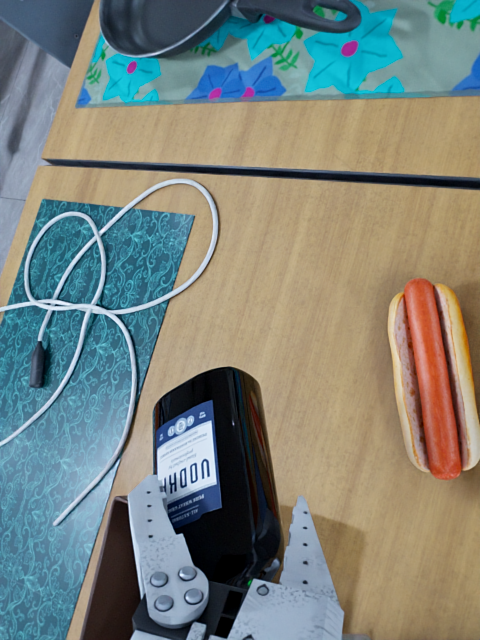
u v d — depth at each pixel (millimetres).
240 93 519
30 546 529
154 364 501
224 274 483
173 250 518
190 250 509
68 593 493
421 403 346
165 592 181
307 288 438
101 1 601
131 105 597
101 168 602
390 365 390
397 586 355
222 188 506
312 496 398
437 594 342
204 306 486
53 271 602
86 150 621
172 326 500
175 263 514
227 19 535
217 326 474
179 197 531
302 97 481
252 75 517
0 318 634
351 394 400
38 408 566
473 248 378
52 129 665
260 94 506
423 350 344
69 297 579
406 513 363
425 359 343
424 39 432
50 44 801
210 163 520
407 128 424
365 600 364
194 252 506
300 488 404
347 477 388
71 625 484
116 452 494
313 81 479
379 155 431
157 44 590
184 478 256
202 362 474
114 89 619
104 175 595
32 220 644
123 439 494
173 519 249
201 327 483
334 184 446
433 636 338
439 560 346
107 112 617
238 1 496
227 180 505
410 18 443
